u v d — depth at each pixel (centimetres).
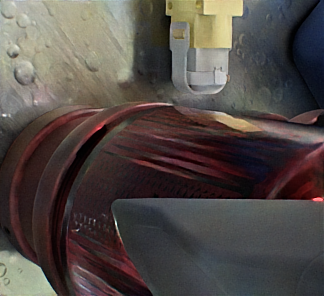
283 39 28.8
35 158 20.8
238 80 27.5
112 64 23.7
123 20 23.7
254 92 28.2
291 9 28.8
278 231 7.9
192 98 26.2
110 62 23.7
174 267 12.2
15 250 22.5
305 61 28.3
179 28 23.8
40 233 18.2
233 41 27.1
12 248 22.4
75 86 23.0
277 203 9.3
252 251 7.4
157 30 24.7
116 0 23.5
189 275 11.8
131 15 23.9
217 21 23.5
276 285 6.6
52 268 18.2
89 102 23.4
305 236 7.4
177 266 12.1
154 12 24.5
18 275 22.7
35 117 22.2
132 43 24.1
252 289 6.9
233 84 27.4
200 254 8.3
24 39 21.6
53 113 22.1
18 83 21.7
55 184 17.9
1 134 21.6
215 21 23.5
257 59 28.0
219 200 10.7
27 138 21.4
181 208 11.0
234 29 27.0
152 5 24.4
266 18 28.0
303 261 6.6
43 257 18.3
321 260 6.5
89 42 23.0
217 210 10.0
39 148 21.1
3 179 21.4
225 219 9.3
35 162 20.7
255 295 6.9
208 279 11.2
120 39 23.8
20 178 21.0
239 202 10.1
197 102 26.4
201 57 23.7
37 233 18.4
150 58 24.7
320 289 6.1
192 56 23.9
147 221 12.2
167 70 25.3
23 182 20.9
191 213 10.4
